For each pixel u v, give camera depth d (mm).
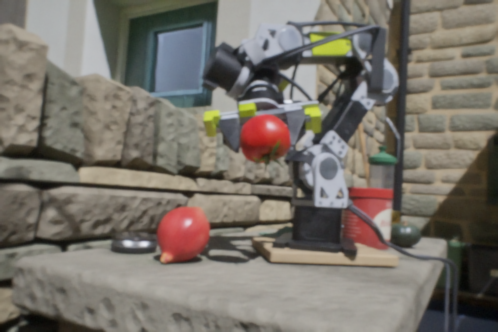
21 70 538
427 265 665
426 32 2728
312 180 648
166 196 799
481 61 2556
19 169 546
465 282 2433
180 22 2277
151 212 761
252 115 557
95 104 672
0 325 554
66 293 453
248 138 473
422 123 2694
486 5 2565
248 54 591
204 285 417
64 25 2369
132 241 576
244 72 597
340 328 311
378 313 353
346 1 1876
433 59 2693
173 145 833
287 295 397
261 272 505
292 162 680
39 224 581
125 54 2457
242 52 650
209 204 953
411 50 2700
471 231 2514
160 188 797
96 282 433
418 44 2742
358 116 683
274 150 463
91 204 635
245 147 477
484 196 2495
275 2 1702
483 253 2133
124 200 697
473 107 2560
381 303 388
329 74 1698
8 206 527
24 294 489
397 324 353
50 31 2429
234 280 450
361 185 2266
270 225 1268
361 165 2226
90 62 2311
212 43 2167
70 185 644
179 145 857
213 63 585
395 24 2820
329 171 646
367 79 694
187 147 856
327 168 645
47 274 472
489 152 2466
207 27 2185
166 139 824
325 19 1619
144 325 396
